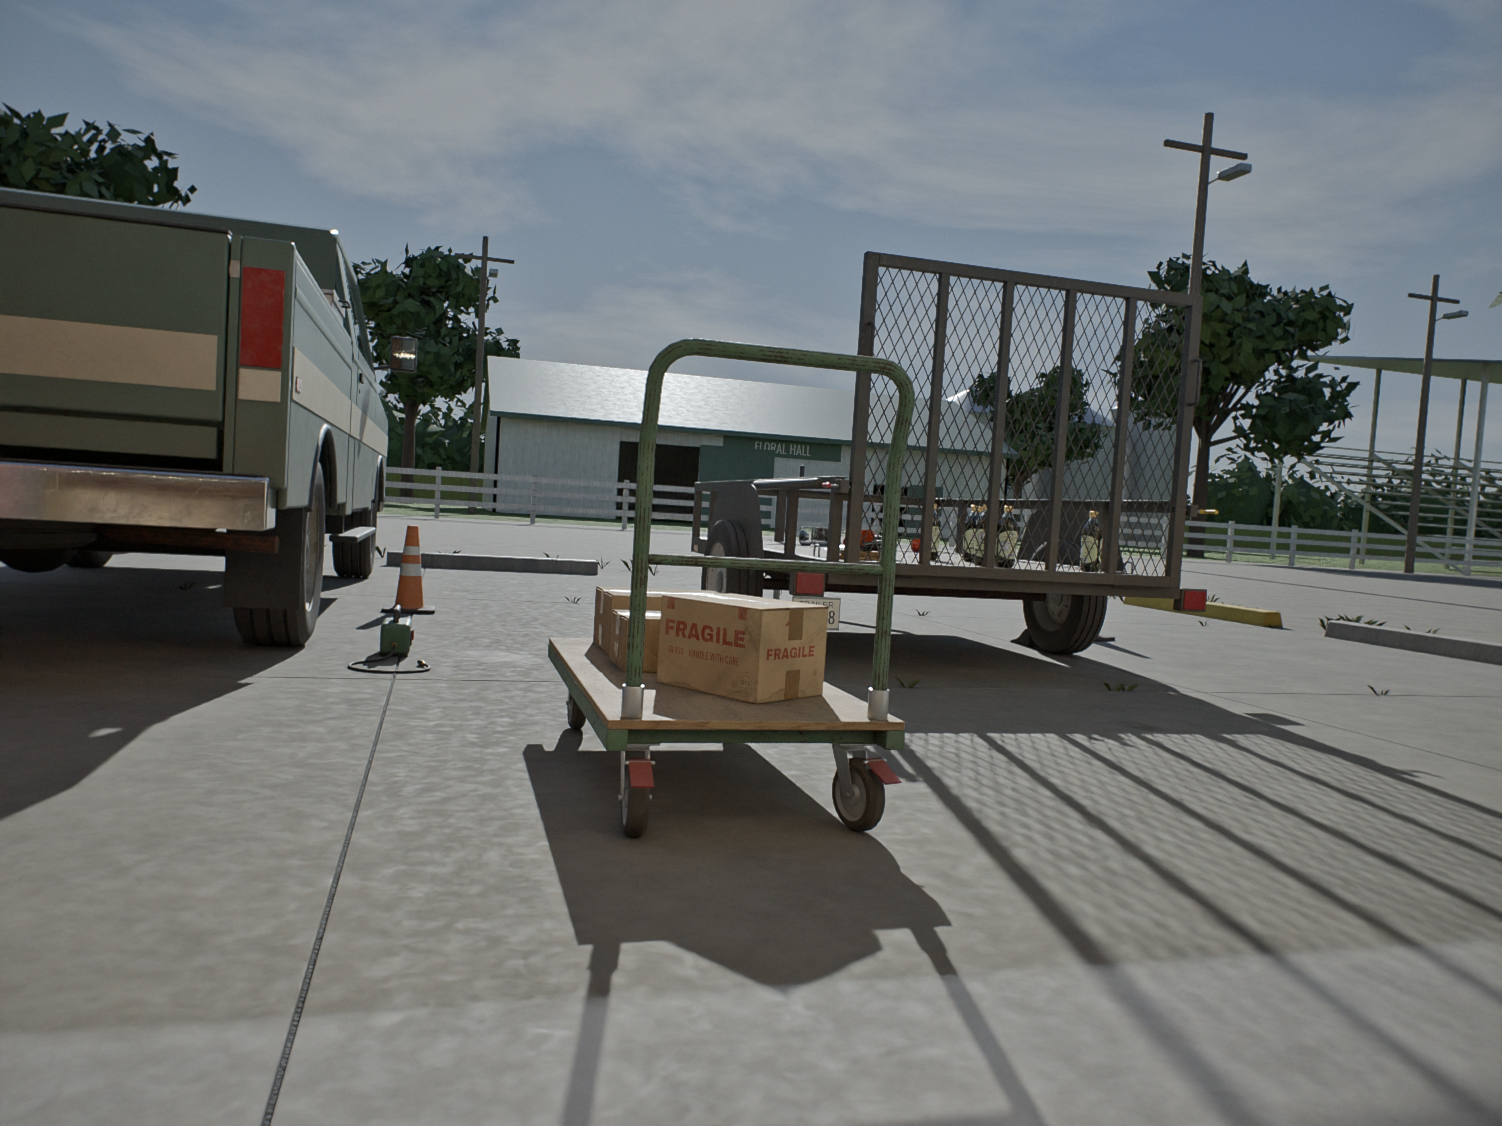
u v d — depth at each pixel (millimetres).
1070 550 5478
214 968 1410
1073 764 2969
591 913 1677
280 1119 1084
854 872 1948
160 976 1378
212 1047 1213
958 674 4621
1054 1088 1237
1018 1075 1261
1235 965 1629
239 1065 1180
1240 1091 1257
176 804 2105
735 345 1964
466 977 1428
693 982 1455
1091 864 2082
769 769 2692
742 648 2269
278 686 3393
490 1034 1281
